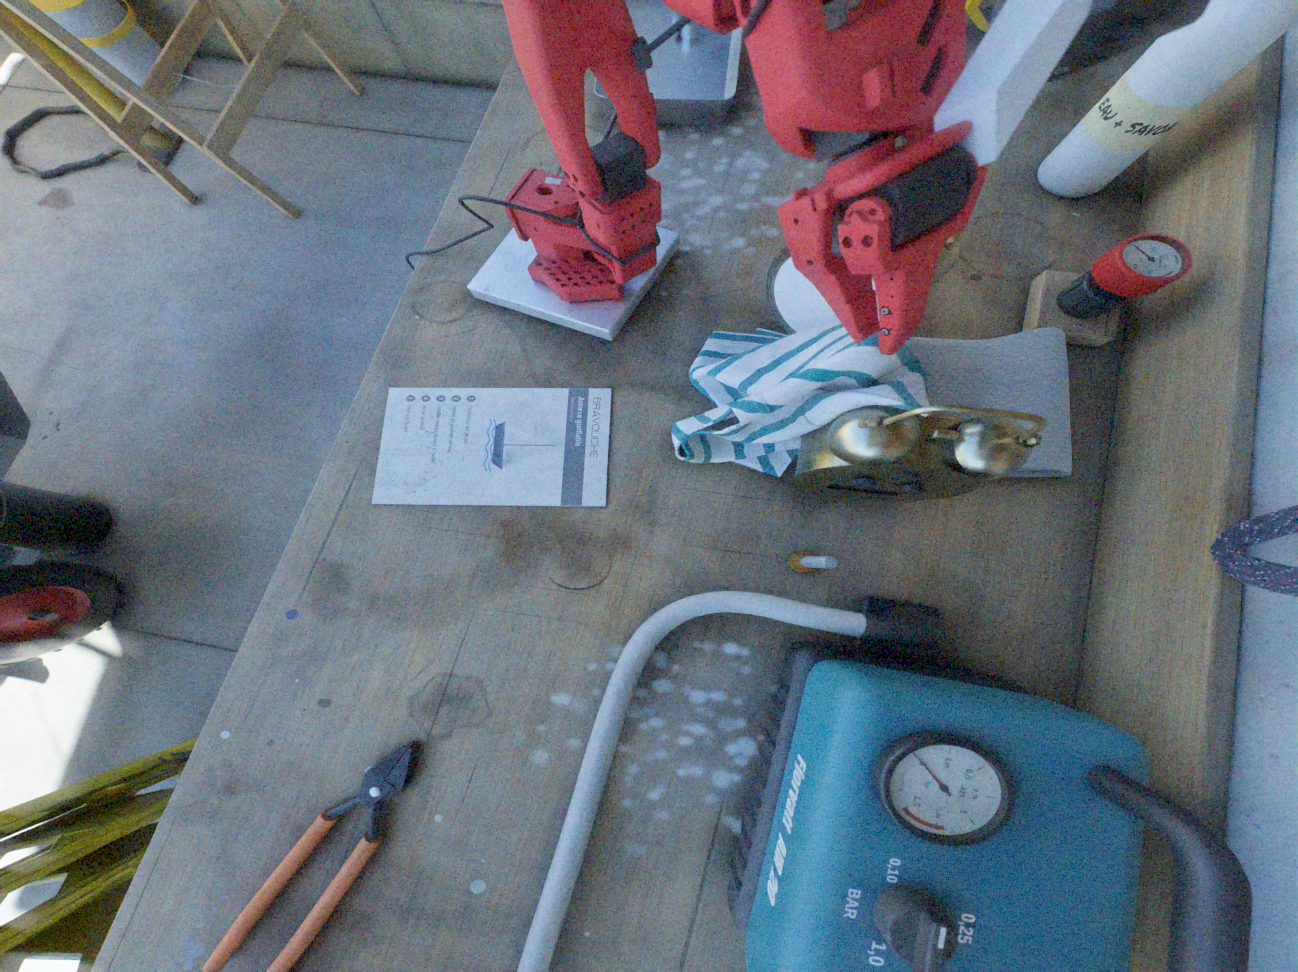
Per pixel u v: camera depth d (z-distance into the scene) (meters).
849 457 0.242
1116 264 0.313
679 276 0.402
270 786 0.331
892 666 0.292
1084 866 0.200
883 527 0.354
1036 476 0.357
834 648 0.306
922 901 0.191
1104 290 0.340
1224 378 0.292
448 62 1.464
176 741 1.155
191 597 1.225
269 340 1.368
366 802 0.315
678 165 0.425
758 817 0.281
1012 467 0.229
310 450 1.296
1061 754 0.208
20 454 1.320
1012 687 0.288
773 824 0.255
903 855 0.202
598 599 0.350
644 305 0.398
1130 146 0.352
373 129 1.509
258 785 0.332
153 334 1.384
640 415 0.378
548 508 0.365
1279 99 0.328
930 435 0.231
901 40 0.127
